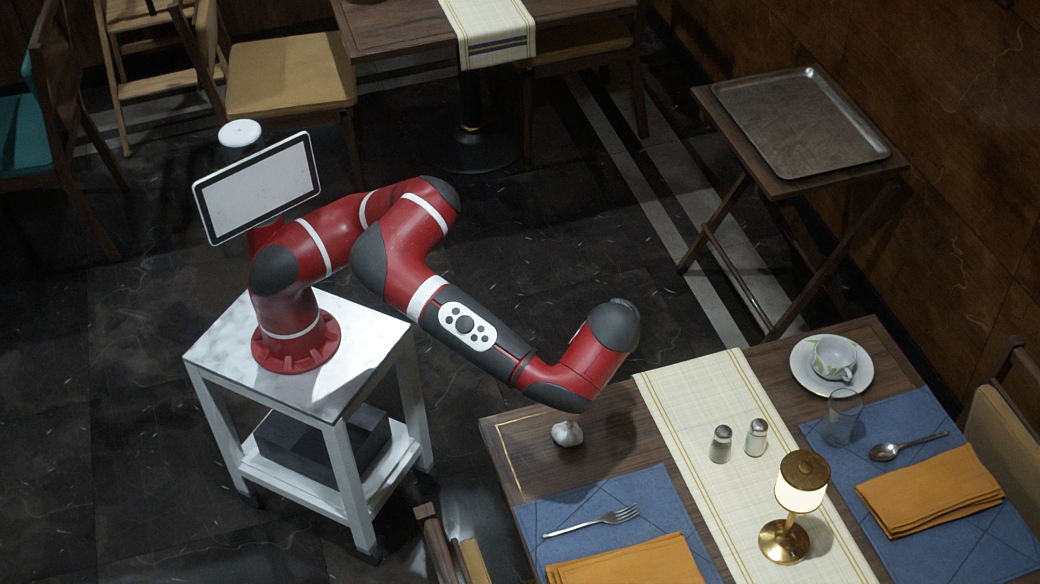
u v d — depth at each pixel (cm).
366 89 422.2
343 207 215.0
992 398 206.0
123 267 352.0
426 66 432.9
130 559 272.3
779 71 294.2
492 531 277.5
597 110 408.5
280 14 435.9
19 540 276.2
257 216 209.1
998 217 255.6
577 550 188.4
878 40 288.1
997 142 248.8
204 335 243.0
